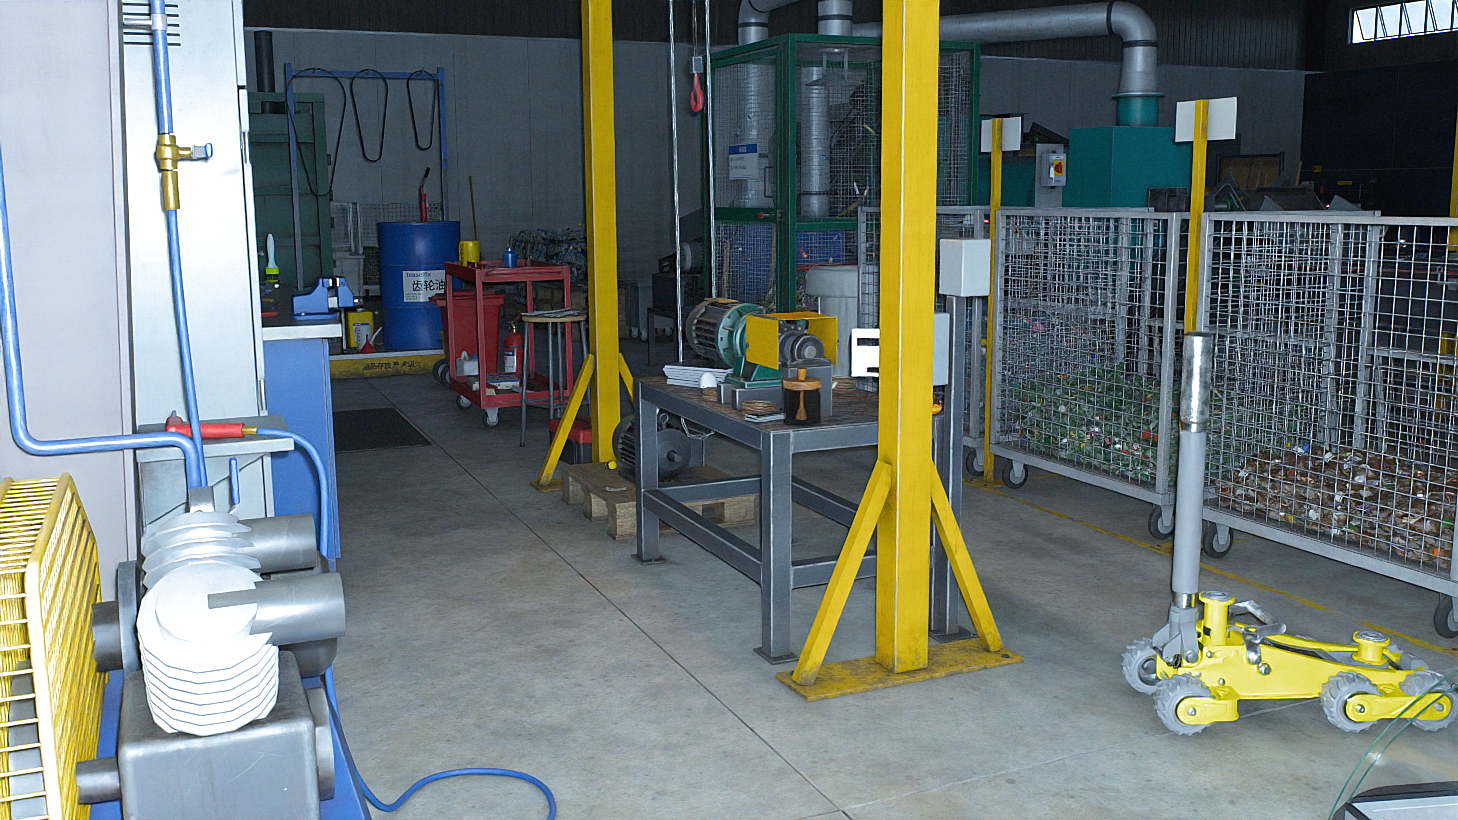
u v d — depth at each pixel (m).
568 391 6.759
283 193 11.124
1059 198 7.645
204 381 2.800
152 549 1.377
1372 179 14.365
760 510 4.924
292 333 3.719
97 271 2.052
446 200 9.296
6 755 1.229
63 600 1.253
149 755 1.183
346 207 15.404
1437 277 5.499
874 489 3.143
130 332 2.064
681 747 2.825
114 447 1.858
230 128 2.747
